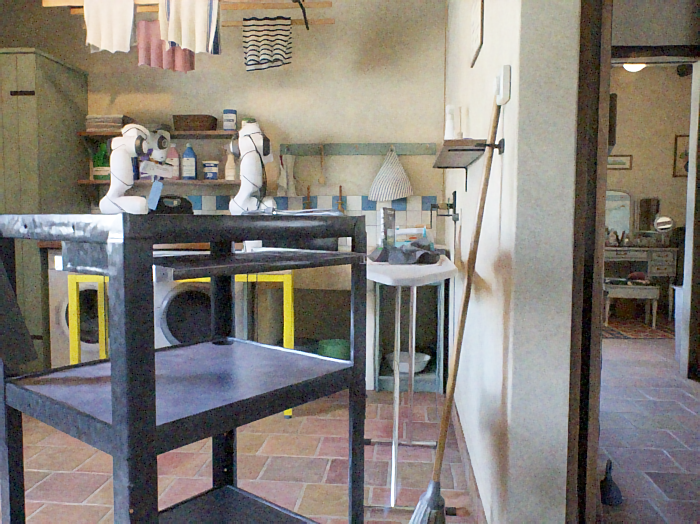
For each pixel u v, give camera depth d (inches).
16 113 142.30
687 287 155.67
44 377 55.55
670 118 255.09
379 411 127.51
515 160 57.30
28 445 107.65
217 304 73.27
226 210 162.99
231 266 44.11
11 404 52.05
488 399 72.91
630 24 150.65
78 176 160.35
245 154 122.77
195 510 68.37
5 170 143.51
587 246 77.26
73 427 44.98
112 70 163.67
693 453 105.42
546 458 58.83
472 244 64.81
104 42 120.60
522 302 58.03
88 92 164.71
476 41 85.89
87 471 96.66
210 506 69.33
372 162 158.88
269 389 52.11
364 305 59.59
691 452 105.87
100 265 45.21
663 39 150.17
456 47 127.68
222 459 74.96
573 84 56.24
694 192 152.47
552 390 58.33
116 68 163.53
